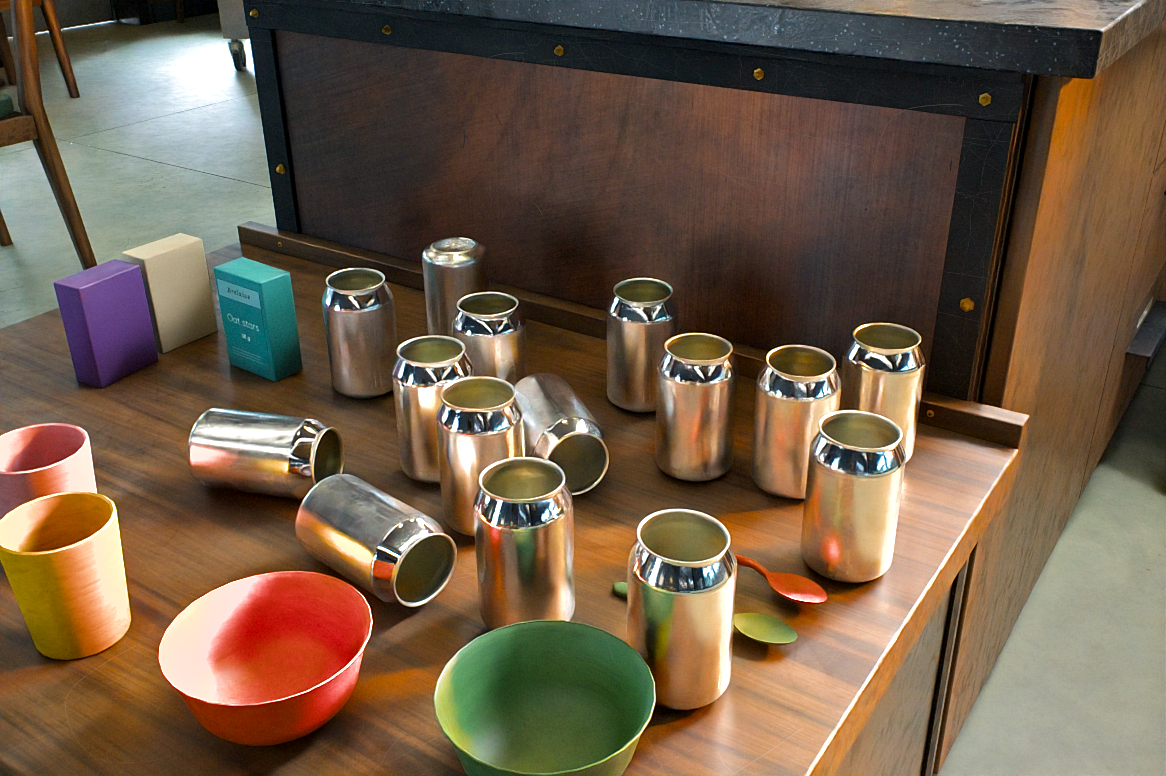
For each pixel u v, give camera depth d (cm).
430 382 89.6
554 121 116.5
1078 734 144.4
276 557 85.9
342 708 71.5
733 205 108.6
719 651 68.9
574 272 122.7
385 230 136.6
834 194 102.4
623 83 110.2
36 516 76.9
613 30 105.8
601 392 109.5
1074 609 166.4
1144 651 158.3
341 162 136.2
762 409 89.4
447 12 115.8
